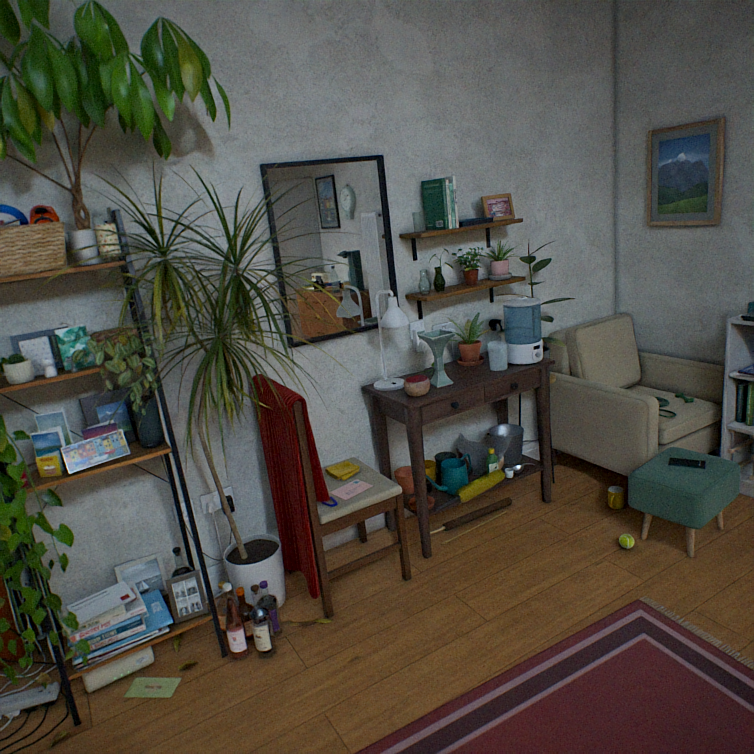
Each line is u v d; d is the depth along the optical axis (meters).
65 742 2.076
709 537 2.793
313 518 2.416
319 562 2.470
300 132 2.602
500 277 3.137
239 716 2.099
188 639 2.518
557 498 3.292
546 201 3.394
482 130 3.083
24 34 2.052
